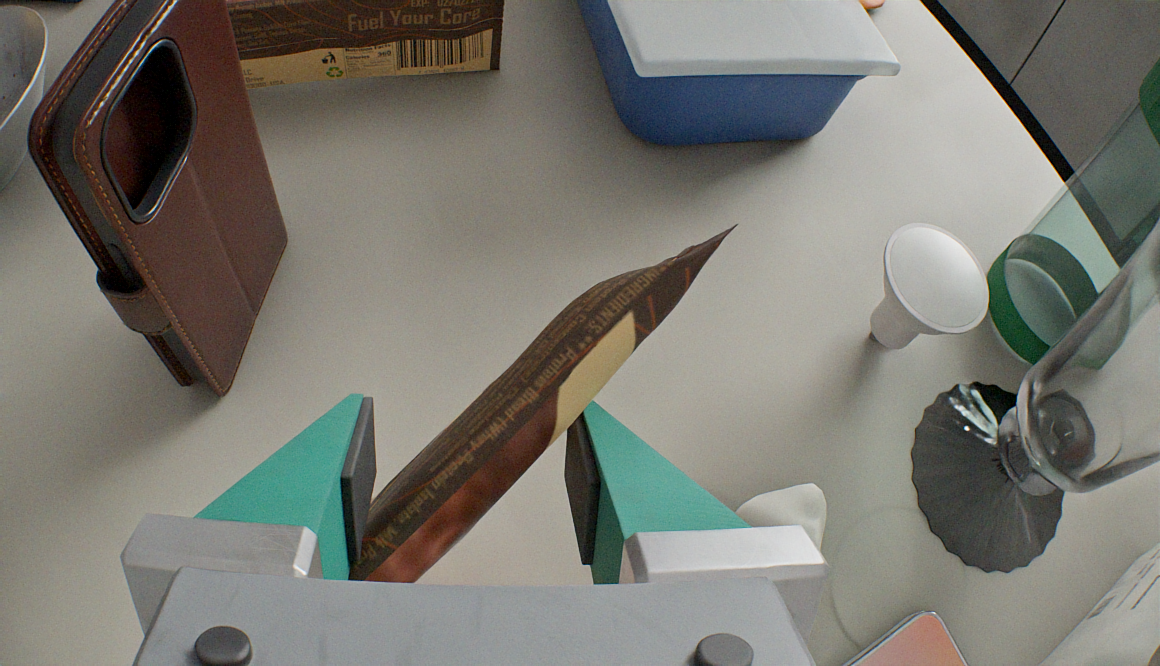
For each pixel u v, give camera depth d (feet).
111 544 0.830
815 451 1.009
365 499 0.468
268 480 0.385
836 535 0.958
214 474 0.895
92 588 0.799
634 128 1.187
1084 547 0.982
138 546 0.291
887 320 1.027
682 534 0.345
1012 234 1.246
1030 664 0.891
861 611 0.913
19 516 0.819
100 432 0.893
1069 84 4.280
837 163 1.255
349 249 1.065
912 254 0.950
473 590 0.276
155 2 0.577
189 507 0.871
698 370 1.044
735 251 1.141
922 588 0.934
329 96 1.192
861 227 1.197
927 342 1.112
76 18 1.244
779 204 1.194
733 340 1.071
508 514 0.925
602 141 1.207
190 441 0.909
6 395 0.890
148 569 0.287
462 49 1.175
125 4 0.572
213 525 0.316
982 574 0.950
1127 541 0.993
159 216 0.667
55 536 0.818
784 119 1.186
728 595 0.281
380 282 1.047
